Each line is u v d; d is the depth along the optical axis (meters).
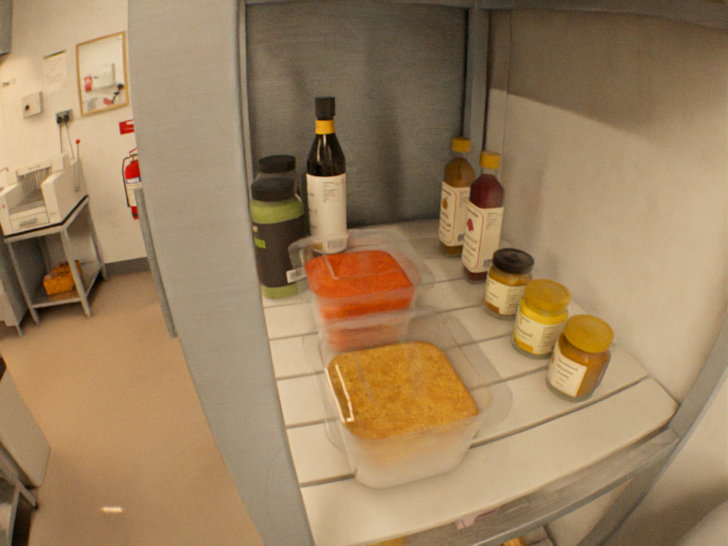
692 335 0.428
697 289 0.417
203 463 1.625
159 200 0.113
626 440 0.401
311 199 0.690
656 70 0.413
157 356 2.215
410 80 0.806
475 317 0.619
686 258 0.431
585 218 0.622
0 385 1.191
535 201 0.749
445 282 0.703
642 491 0.455
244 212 0.123
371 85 0.791
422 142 0.879
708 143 0.365
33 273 2.470
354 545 0.322
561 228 0.686
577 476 0.676
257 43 0.689
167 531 1.293
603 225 0.583
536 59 0.654
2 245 2.018
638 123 0.472
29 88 2.067
